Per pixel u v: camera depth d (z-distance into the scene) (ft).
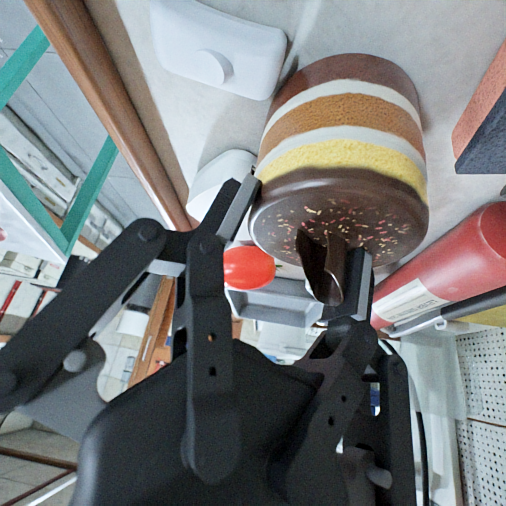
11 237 1.804
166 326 12.494
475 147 0.391
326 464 0.240
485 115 0.372
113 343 9.252
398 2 0.331
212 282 0.279
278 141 0.379
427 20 0.342
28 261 6.108
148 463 0.206
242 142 0.581
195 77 0.404
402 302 0.913
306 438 0.240
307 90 0.385
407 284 0.847
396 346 2.848
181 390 0.234
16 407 0.183
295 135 0.356
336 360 0.316
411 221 0.338
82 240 6.279
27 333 0.199
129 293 0.299
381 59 0.384
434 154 0.525
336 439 0.262
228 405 0.222
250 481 0.233
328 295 0.412
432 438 2.073
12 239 1.843
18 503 4.693
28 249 2.009
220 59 0.365
